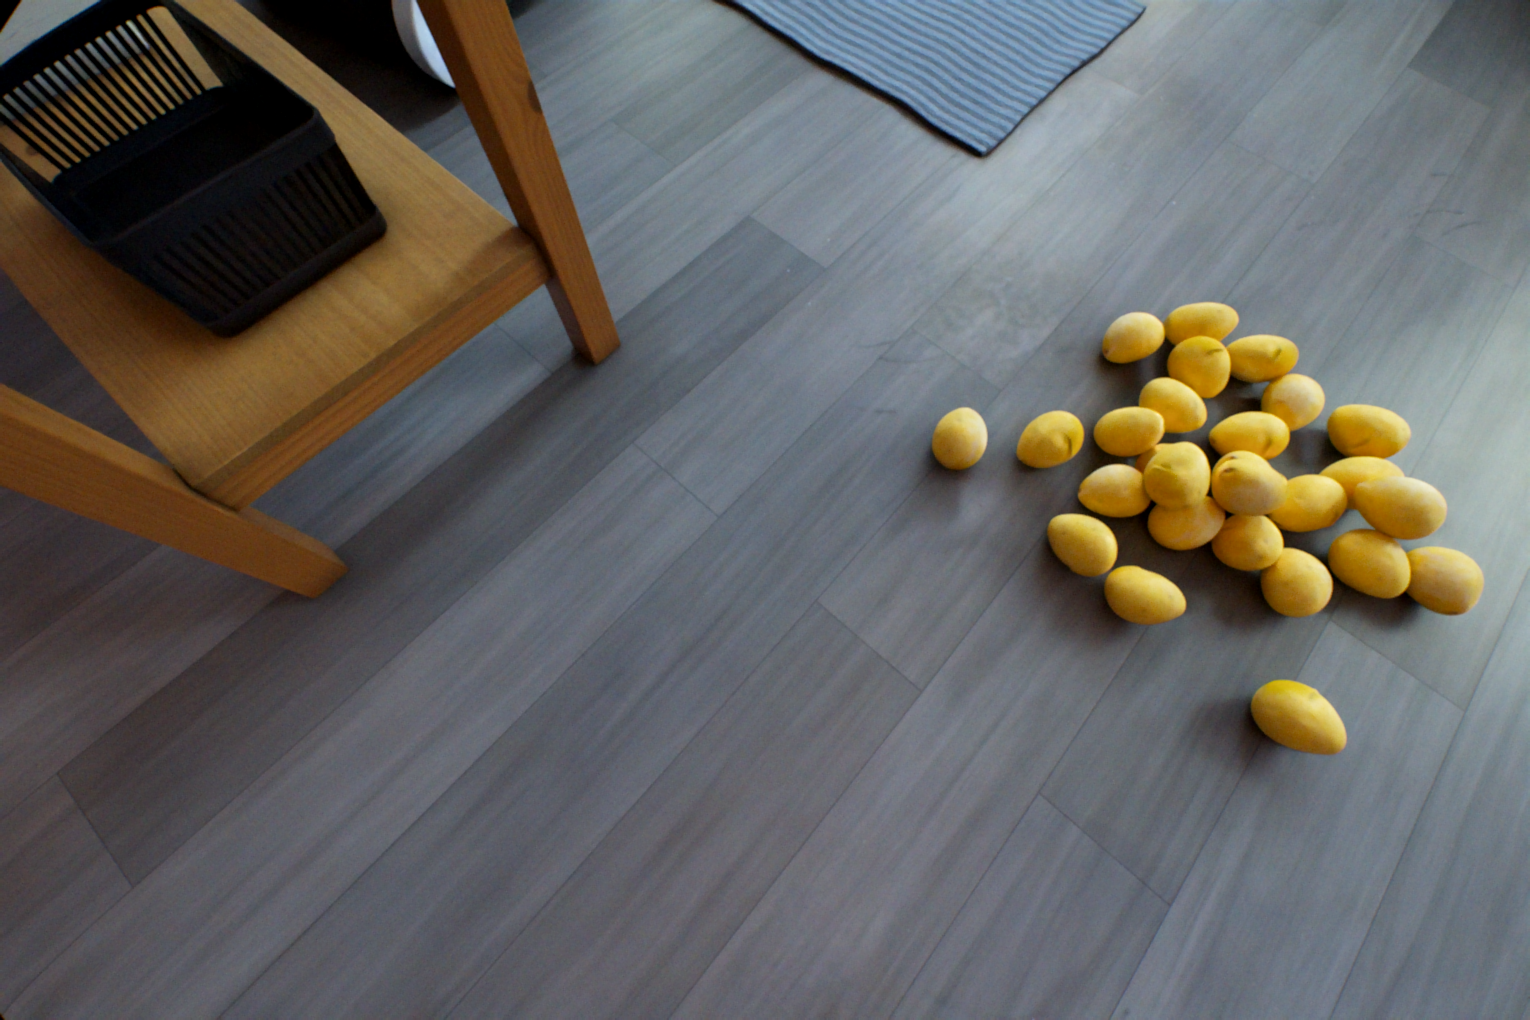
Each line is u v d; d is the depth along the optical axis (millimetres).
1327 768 762
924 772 751
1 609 801
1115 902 704
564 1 1287
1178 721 779
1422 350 1000
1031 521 876
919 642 810
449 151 1121
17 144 776
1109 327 958
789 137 1153
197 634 794
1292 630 826
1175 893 709
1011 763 757
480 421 917
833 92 1202
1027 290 1030
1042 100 1201
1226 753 766
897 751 759
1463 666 813
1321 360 989
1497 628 833
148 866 699
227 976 663
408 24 1031
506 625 806
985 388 957
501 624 807
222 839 710
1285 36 1289
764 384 951
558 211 715
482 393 935
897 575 843
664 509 871
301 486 873
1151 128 1182
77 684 769
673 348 972
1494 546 876
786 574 840
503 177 672
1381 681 803
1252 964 686
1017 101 1189
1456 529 885
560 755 750
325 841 711
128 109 734
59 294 692
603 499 875
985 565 850
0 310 972
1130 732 773
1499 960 691
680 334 982
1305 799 749
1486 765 768
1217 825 736
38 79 784
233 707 762
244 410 643
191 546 633
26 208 737
